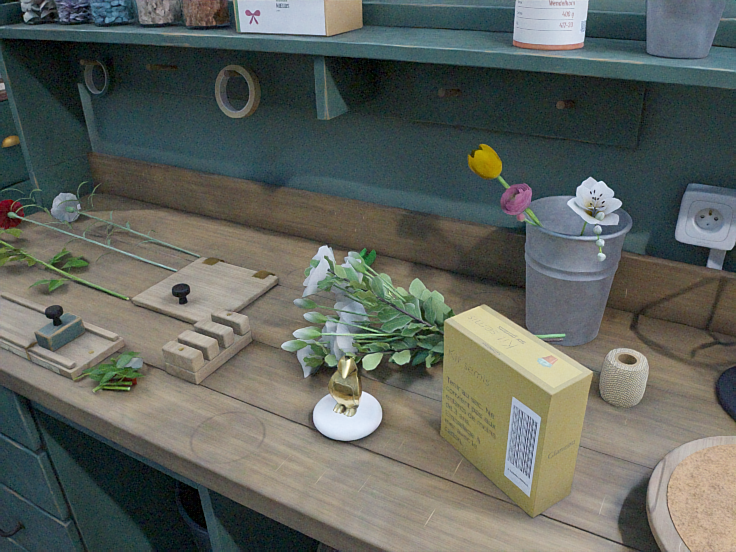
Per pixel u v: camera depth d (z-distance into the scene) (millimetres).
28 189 2945
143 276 1177
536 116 963
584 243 850
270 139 1285
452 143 1091
